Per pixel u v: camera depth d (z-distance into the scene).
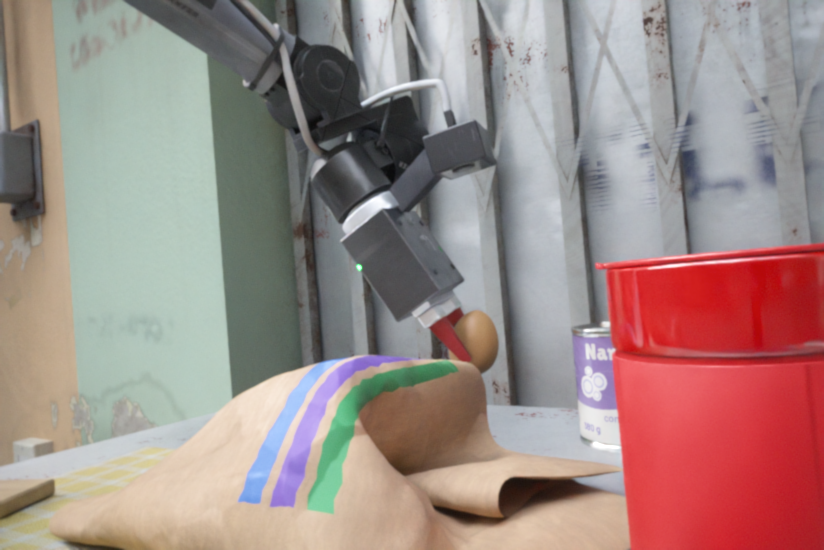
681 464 0.191
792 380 0.176
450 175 0.538
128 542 0.277
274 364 0.918
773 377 0.177
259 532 0.242
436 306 0.512
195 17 0.473
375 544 0.240
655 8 0.640
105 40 1.003
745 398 0.180
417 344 0.818
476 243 0.792
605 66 0.694
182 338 0.909
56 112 1.096
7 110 1.134
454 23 0.802
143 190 0.955
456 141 0.502
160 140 0.927
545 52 0.734
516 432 0.484
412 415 0.334
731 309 0.181
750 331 0.179
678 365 0.190
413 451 0.347
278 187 0.953
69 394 1.097
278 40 0.495
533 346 0.752
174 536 0.259
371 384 0.305
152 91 0.935
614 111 0.690
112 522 0.283
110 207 1.007
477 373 0.416
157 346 0.945
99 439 1.045
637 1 0.673
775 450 0.177
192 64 0.880
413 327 0.850
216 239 0.860
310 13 0.942
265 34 0.489
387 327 0.876
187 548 0.254
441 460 0.385
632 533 0.218
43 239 1.134
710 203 0.638
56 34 1.089
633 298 0.204
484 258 0.759
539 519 0.277
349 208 0.539
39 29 1.122
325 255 0.938
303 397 0.288
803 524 0.176
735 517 0.182
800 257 0.176
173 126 0.908
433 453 0.379
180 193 0.903
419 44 0.802
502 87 0.766
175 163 0.908
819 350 0.176
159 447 0.533
